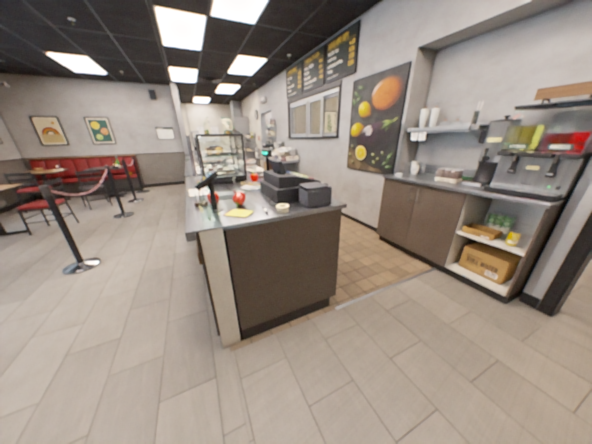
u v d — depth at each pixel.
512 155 1.651
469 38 2.047
